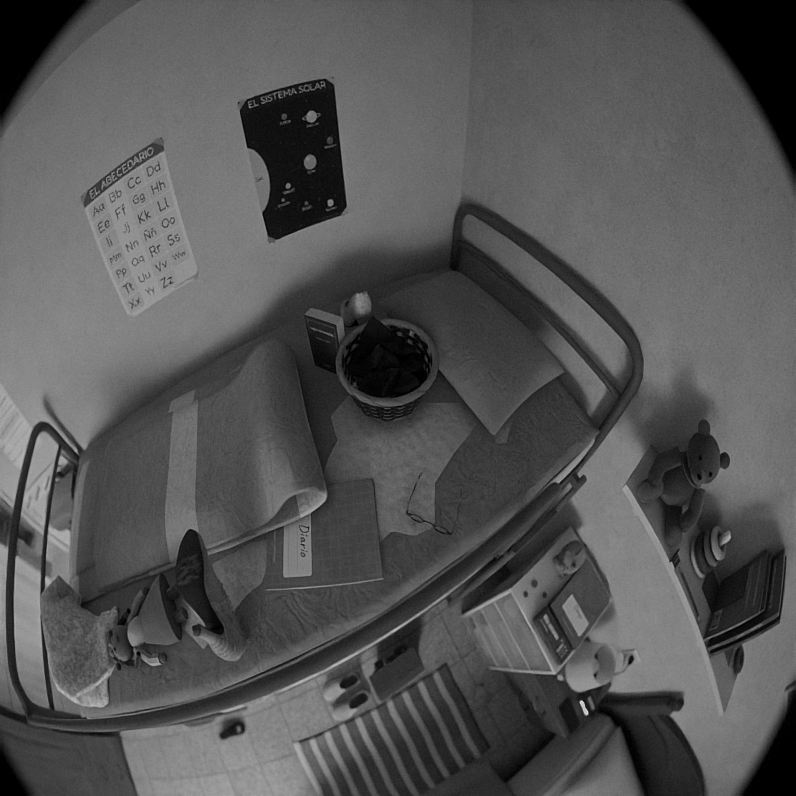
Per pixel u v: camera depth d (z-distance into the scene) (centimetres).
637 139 32.1
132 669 40.7
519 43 42.1
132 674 40.1
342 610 53.2
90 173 31.5
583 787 59.7
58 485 65.9
